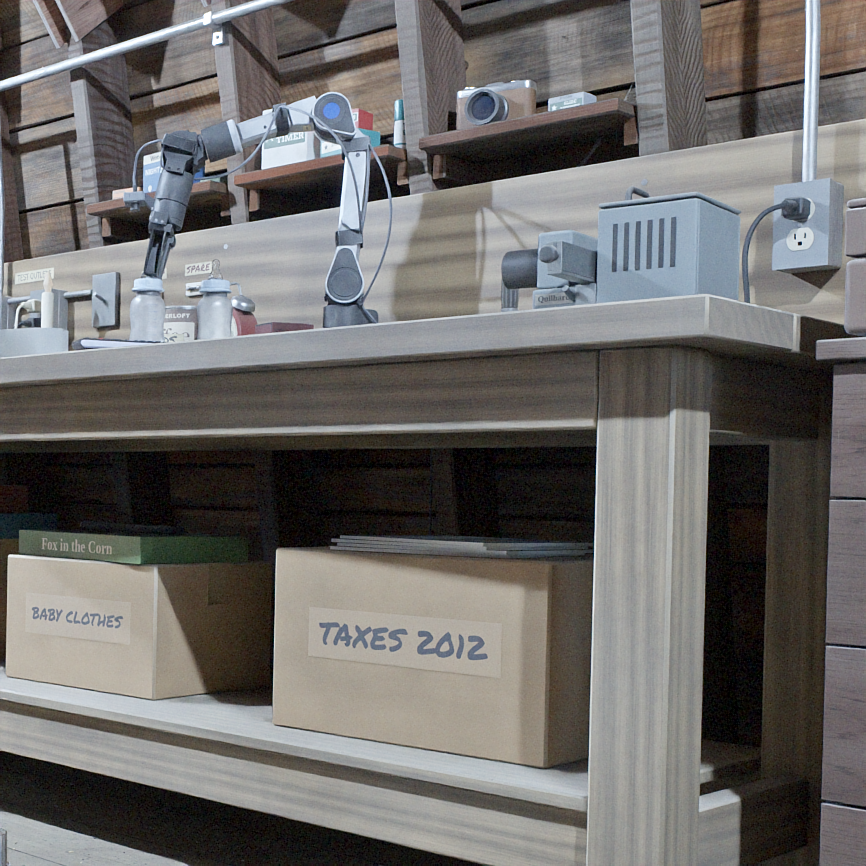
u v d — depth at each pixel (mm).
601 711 1608
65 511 3510
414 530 2757
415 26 2420
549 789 1670
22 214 3445
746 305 1528
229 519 3110
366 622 1976
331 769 1914
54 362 2233
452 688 1882
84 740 2280
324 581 2027
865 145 1907
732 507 2296
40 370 2258
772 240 1996
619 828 1591
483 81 2493
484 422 1721
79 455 3438
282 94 2815
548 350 1642
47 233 3390
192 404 2080
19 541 2596
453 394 1753
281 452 2839
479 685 1854
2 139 3409
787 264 1935
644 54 2142
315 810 1934
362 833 1876
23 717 2394
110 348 2140
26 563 2535
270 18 2786
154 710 2217
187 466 3191
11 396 2390
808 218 1914
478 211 2346
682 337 1493
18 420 2376
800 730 1874
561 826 1665
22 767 2926
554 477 2520
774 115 2149
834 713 1518
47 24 3020
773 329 1573
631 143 2182
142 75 3081
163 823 2455
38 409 2338
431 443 2356
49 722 2344
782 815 1813
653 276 1753
